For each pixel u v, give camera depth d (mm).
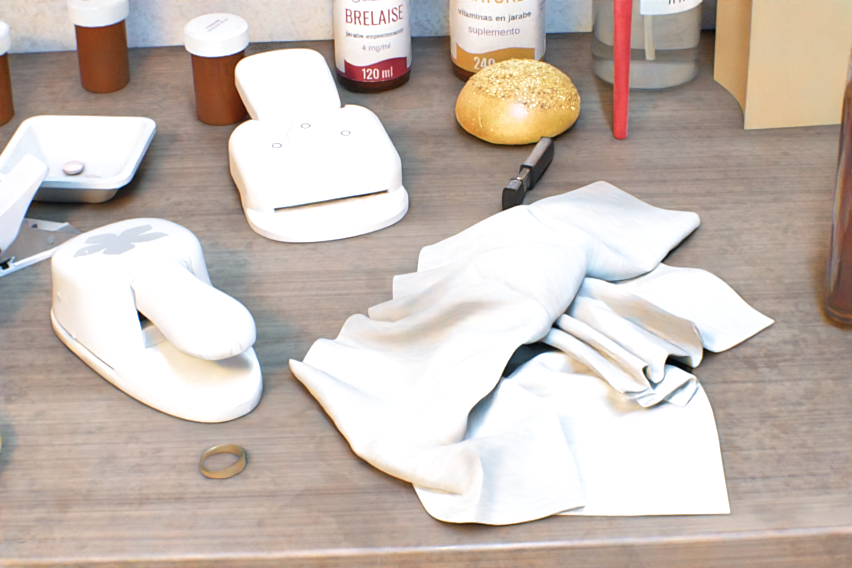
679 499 834
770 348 941
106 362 918
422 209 1069
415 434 849
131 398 912
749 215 1058
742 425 884
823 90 1143
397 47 1188
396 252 1028
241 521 829
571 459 847
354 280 1004
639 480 848
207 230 1053
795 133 1145
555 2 1273
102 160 1120
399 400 894
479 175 1103
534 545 813
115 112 1185
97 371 928
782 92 1140
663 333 939
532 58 1197
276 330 963
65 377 928
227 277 1008
